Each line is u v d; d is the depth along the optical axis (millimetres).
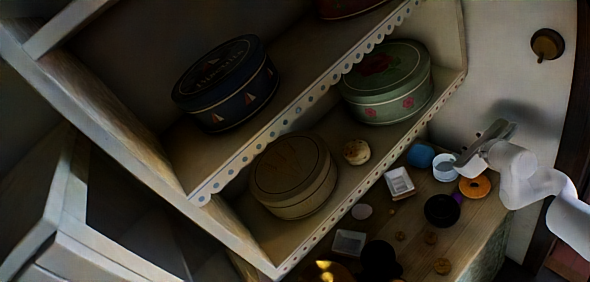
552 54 577
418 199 1027
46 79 278
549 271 1266
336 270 828
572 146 700
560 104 669
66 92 294
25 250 225
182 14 568
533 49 614
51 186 273
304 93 472
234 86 443
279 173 671
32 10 424
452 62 738
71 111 303
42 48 266
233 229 539
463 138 1100
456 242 865
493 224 842
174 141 573
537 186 598
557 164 786
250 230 707
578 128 650
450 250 858
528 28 614
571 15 501
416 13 718
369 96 675
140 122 568
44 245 237
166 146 575
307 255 1086
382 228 1019
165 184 398
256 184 683
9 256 217
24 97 464
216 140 495
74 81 351
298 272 1055
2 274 216
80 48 491
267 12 664
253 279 729
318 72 489
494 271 1274
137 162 365
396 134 695
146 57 561
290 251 614
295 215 649
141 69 564
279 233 660
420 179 1077
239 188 805
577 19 485
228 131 492
